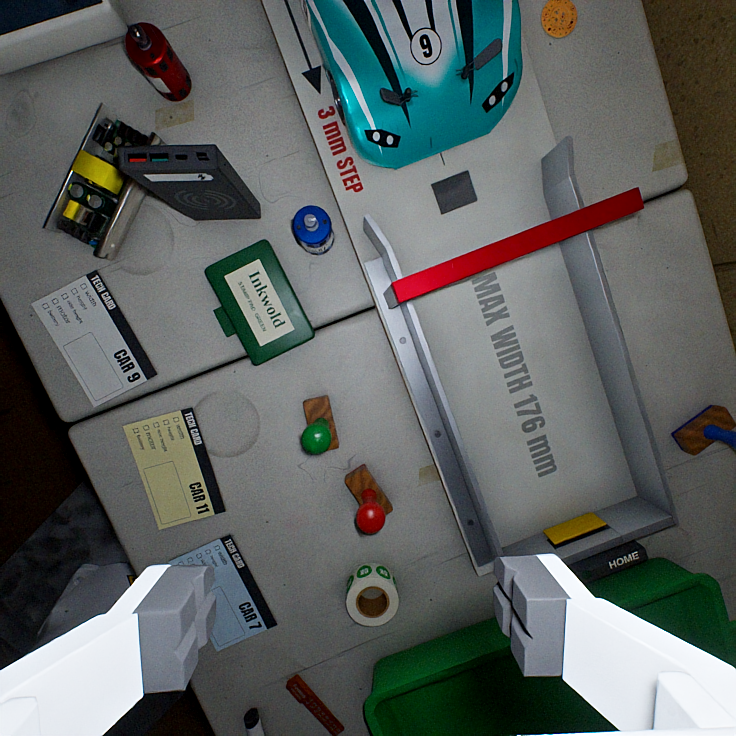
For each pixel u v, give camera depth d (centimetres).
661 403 41.8
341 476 41.3
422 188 36.7
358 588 40.0
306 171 37.8
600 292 34.4
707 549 43.9
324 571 42.3
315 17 30.3
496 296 38.1
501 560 8.7
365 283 39.2
